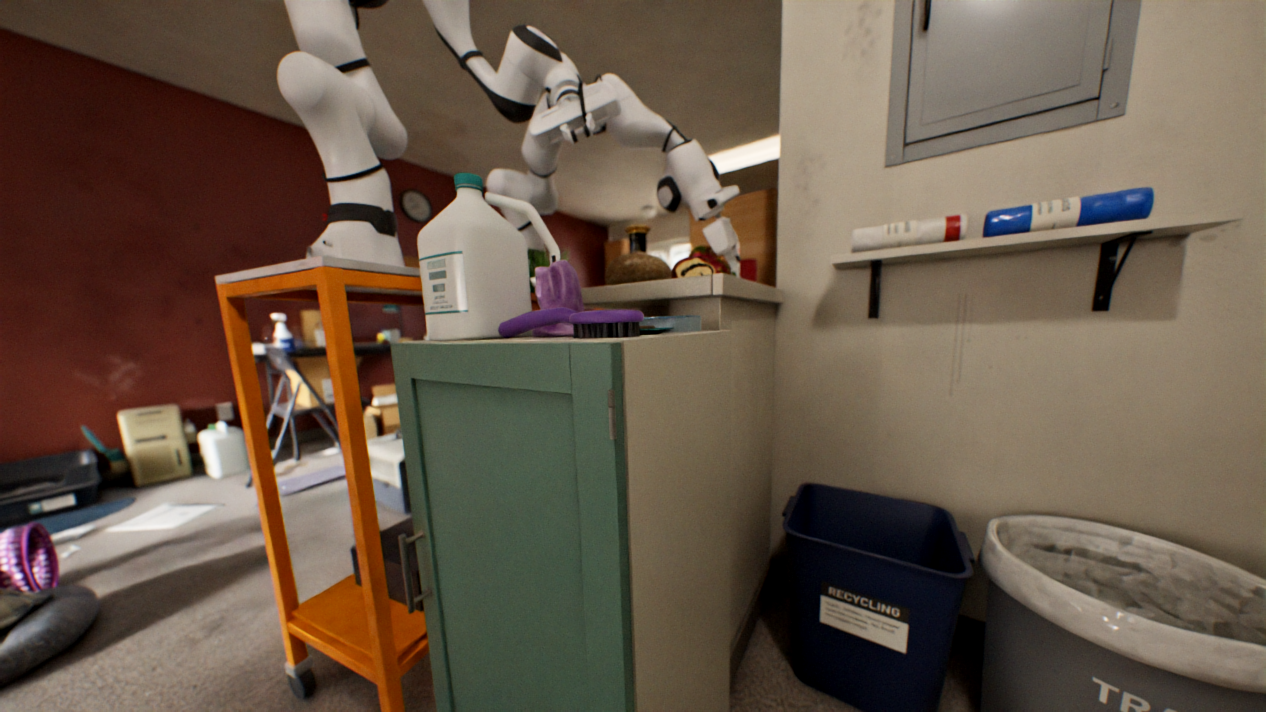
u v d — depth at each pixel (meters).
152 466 2.177
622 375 0.379
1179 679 0.504
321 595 0.886
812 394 1.054
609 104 0.767
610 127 1.001
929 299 0.882
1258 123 0.616
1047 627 0.604
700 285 0.675
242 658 0.976
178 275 2.393
